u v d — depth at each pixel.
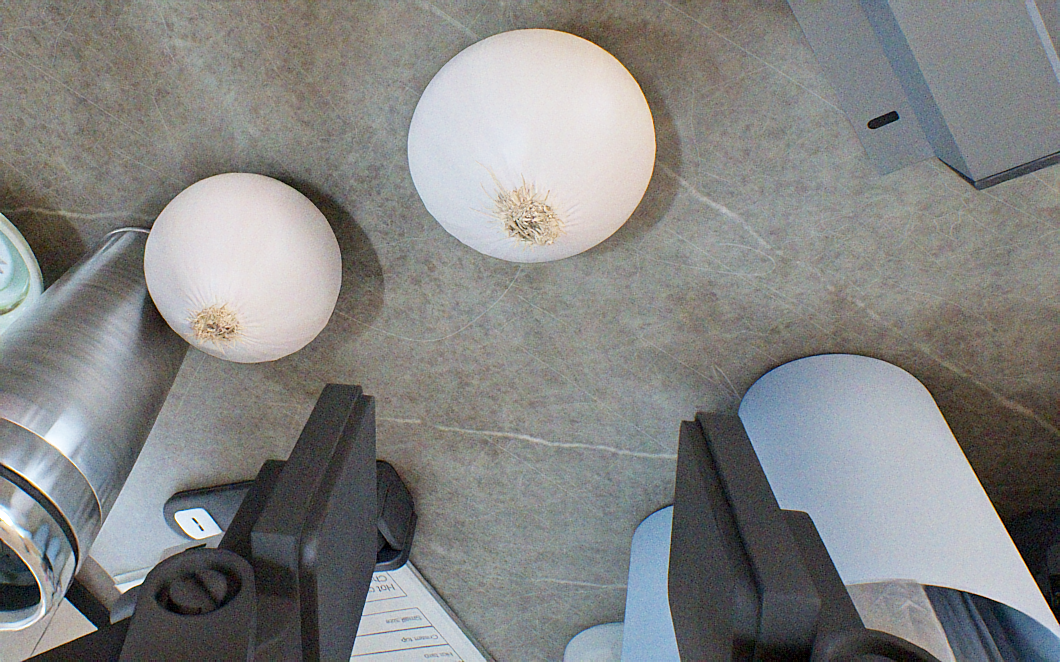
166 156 0.415
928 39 0.279
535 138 0.286
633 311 0.394
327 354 0.458
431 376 0.447
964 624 0.315
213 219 0.358
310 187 0.403
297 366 0.468
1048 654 0.297
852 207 0.342
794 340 0.381
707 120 0.338
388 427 0.475
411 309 0.427
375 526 0.137
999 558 0.287
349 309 0.437
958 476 0.318
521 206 0.286
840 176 0.337
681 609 0.118
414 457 0.483
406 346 0.440
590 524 0.475
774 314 0.377
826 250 0.355
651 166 0.305
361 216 0.405
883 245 0.347
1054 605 0.379
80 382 0.350
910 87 0.302
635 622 0.410
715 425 0.117
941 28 0.276
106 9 0.381
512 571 0.514
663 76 0.334
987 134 0.290
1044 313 0.346
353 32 0.357
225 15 0.367
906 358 0.372
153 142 0.413
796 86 0.323
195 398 0.503
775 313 0.376
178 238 0.362
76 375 0.351
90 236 0.456
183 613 0.091
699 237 0.366
